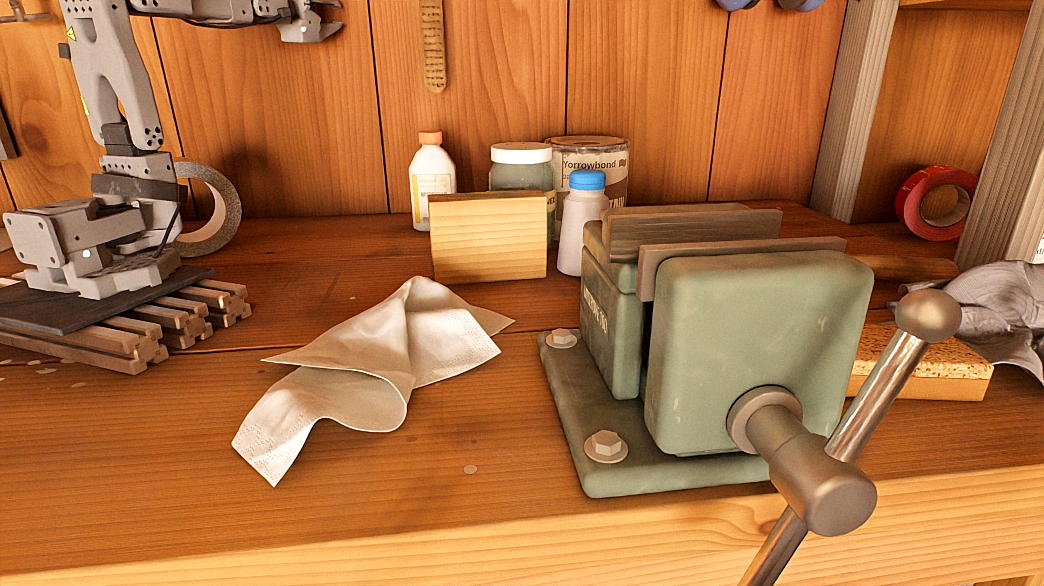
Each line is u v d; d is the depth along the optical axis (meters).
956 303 0.184
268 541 0.272
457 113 0.825
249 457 0.324
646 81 0.844
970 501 0.323
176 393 0.394
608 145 0.678
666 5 0.808
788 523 0.217
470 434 0.350
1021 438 0.344
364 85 0.793
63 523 0.283
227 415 0.369
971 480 0.316
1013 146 0.603
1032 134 0.582
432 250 0.565
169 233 0.512
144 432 0.352
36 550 0.267
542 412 0.371
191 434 0.350
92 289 0.449
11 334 0.451
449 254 0.569
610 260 0.310
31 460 0.328
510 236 0.576
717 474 0.297
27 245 0.443
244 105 0.781
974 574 0.390
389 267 0.634
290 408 0.335
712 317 0.232
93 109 0.487
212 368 0.426
